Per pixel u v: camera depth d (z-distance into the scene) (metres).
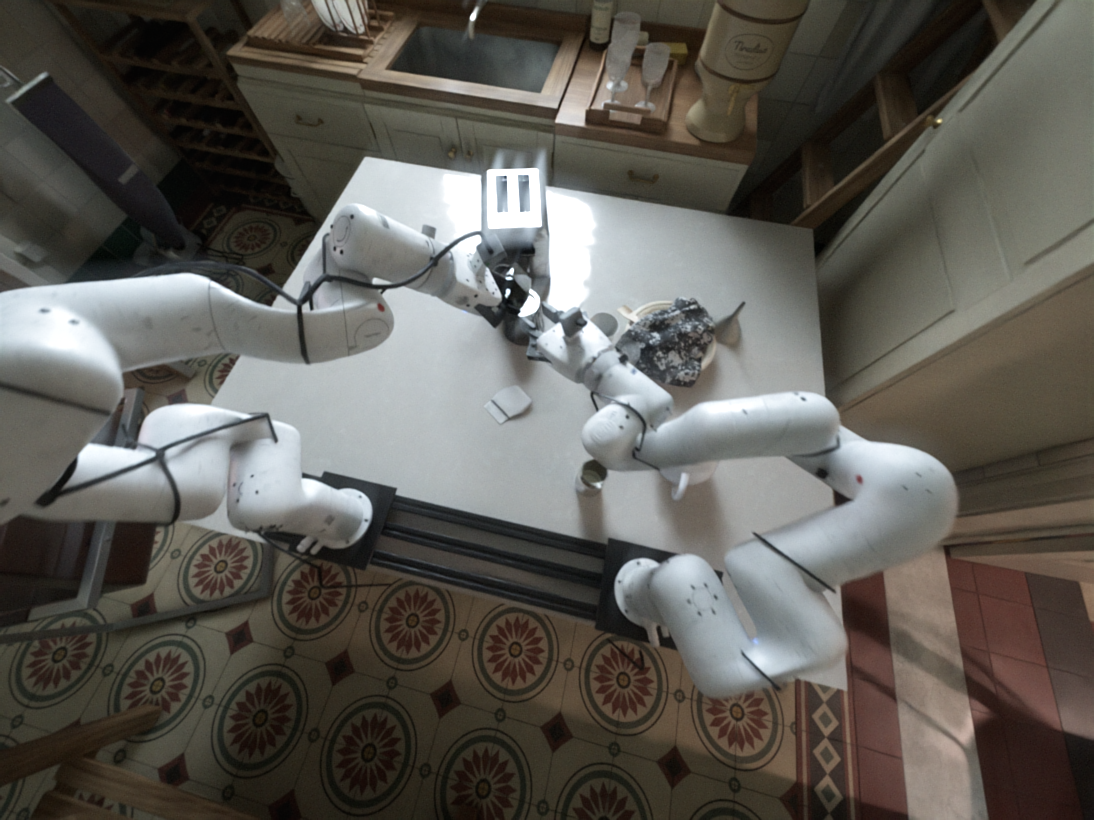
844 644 0.463
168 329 0.377
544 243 1.025
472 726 1.339
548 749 1.316
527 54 1.502
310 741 1.319
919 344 0.918
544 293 1.160
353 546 0.836
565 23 1.455
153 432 0.503
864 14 1.251
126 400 1.093
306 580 1.519
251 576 1.523
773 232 1.268
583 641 1.444
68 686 1.376
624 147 1.309
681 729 1.341
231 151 2.042
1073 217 0.666
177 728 1.330
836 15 1.312
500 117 1.350
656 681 1.396
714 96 1.148
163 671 1.396
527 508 0.906
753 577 0.501
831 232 1.989
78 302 0.342
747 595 0.508
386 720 1.344
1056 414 0.955
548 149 1.376
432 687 1.383
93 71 1.845
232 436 0.573
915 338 0.944
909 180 1.075
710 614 0.510
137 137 2.061
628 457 0.595
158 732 1.326
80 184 1.886
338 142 1.550
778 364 1.068
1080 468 1.004
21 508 0.338
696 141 1.243
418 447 0.964
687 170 1.324
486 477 0.935
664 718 1.353
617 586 0.799
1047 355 0.803
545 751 1.314
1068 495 1.027
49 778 1.275
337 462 0.947
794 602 0.475
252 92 1.443
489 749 1.315
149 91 1.837
